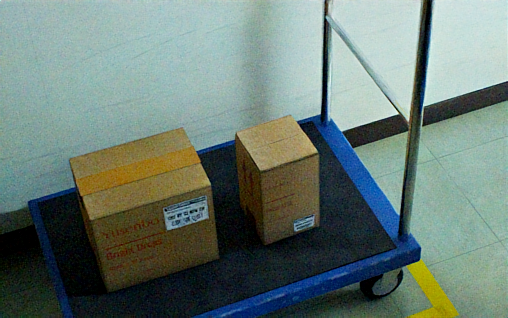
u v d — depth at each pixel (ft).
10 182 7.248
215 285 6.635
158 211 6.291
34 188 7.370
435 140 8.365
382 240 6.850
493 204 7.801
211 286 6.630
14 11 6.356
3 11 6.327
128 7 6.655
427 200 7.868
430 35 5.660
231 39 7.153
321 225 6.979
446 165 8.143
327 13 7.011
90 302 6.582
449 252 7.468
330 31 7.125
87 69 6.857
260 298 6.549
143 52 6.940
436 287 7.230
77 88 6.929
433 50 7.984
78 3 6.493
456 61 8.165
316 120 7.798
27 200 7.420
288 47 7.400
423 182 8.015
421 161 8.191
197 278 6.686
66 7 6.479
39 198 7.324
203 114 7.516
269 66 7.451
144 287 6.652
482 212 7.746
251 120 7.740
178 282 6.669
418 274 7.326
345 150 7.535
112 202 6.227
